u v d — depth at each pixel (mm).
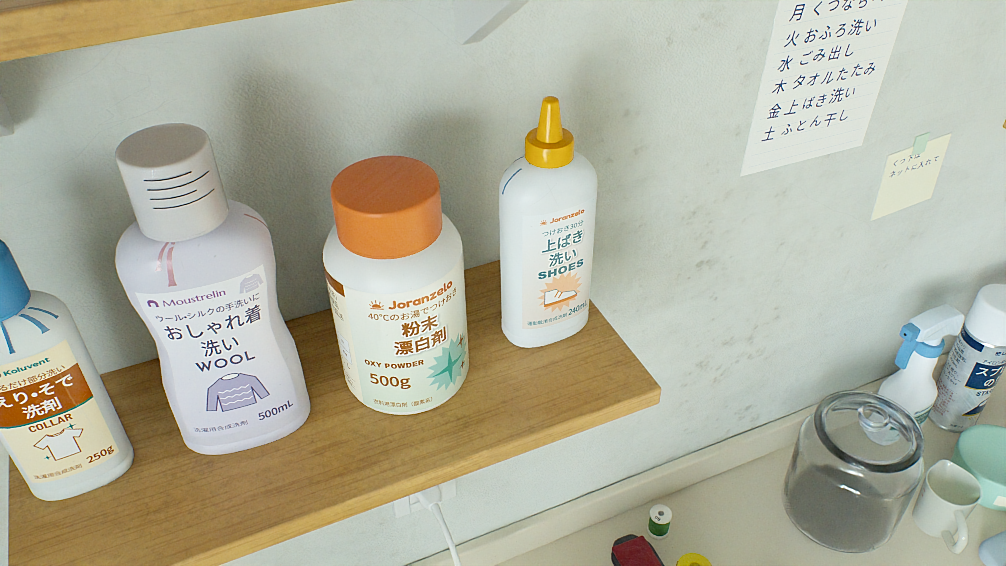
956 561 1007
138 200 451
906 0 756
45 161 528
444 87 615
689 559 995
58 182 539
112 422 538
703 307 904
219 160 576
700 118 739
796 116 786
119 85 520
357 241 520
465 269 728
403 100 607
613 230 777
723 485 1094
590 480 1016
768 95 755
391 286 524
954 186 966
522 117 659
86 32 318
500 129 657
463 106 631
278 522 535
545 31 622
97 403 521
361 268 526
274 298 526
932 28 794
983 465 1054
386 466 567
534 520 999
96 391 518
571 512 1010
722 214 827
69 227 560
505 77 631
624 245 795
